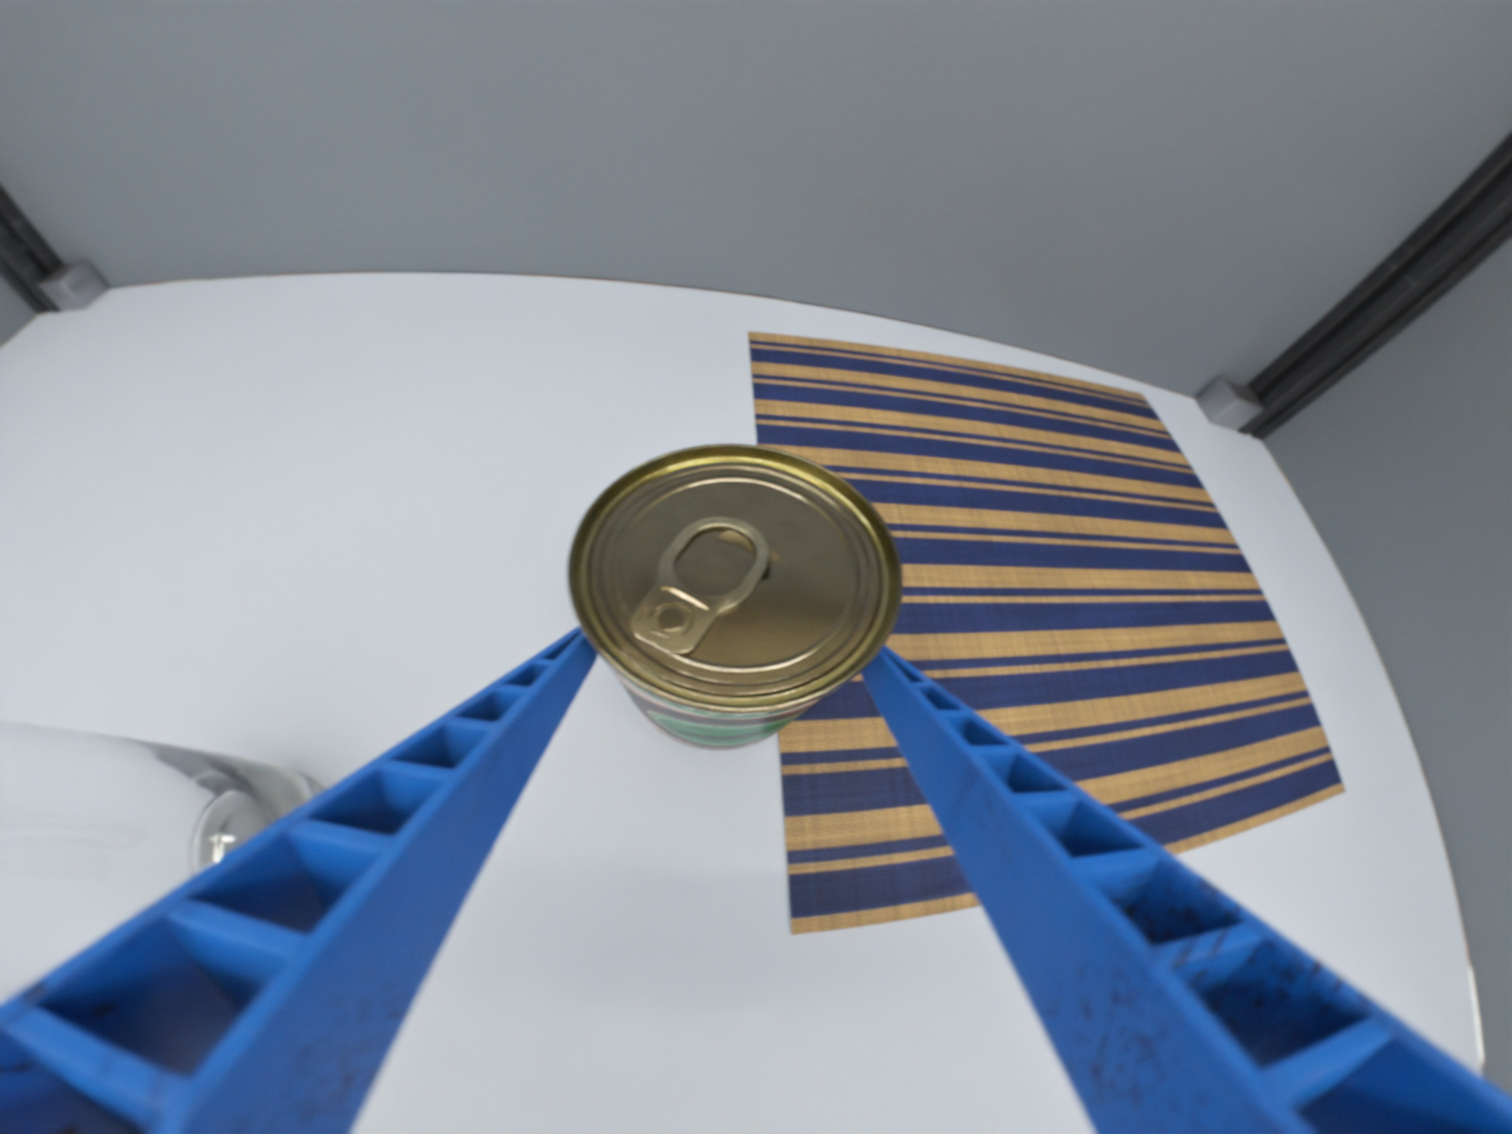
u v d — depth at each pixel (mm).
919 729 86
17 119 146
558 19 183
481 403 260
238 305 288
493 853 153
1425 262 201
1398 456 259
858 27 186
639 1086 119
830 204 283
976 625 226
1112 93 195
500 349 286
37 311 260
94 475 198
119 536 184
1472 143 140
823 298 351
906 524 252
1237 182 221
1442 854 185
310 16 158
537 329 300
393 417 247
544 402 266
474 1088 110
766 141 248
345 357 268
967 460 285
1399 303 228
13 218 199
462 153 248
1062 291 321
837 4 177
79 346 249
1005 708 206
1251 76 164
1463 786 188
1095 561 259
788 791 178
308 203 263
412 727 170
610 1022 129
